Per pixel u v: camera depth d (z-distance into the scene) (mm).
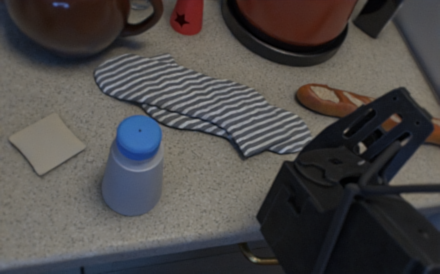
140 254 449
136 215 448
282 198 259
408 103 330
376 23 669
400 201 222
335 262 214
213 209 471
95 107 504
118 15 489
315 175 261
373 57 666
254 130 519
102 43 501
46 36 469
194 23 586
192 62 575
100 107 505
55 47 485
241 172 504
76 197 443
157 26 594
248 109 531
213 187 485
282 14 558
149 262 601
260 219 280
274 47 605
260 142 514
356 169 288
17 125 469
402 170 562
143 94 509
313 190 248
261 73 593
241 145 508
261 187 500
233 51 603
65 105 496
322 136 366
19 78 500
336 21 575
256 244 645
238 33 607
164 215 455
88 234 426
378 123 343
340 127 358
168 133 509
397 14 731
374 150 348
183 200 469
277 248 255
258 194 494
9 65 506
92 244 422
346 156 303
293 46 595
